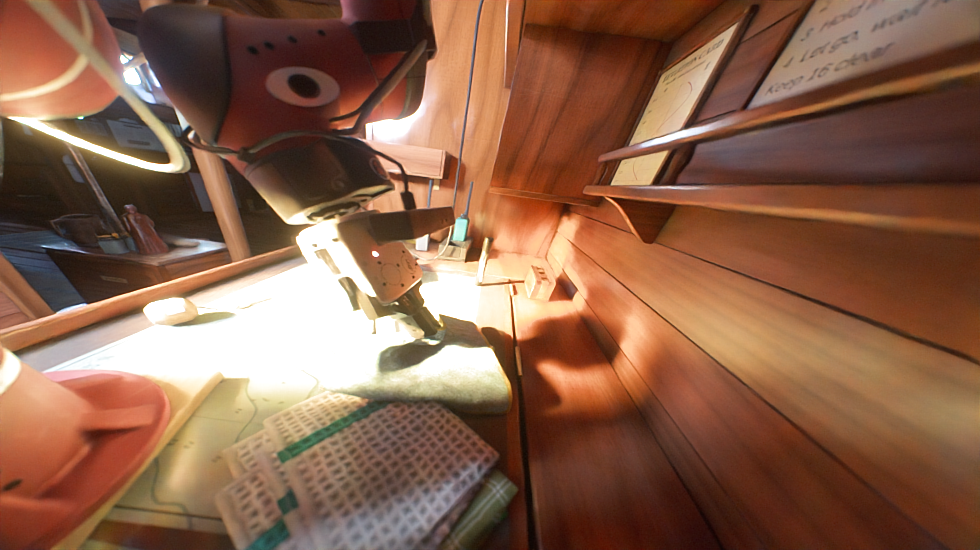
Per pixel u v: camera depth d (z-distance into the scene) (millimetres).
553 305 522
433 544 150
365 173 201
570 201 538
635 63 416
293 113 188
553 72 430
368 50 201
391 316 261
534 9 370
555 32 404
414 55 208
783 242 189
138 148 2879
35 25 103
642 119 434
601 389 309
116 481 152
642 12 347
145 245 1220
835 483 137
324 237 207
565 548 166
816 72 189
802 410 157
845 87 91
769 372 178
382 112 244
